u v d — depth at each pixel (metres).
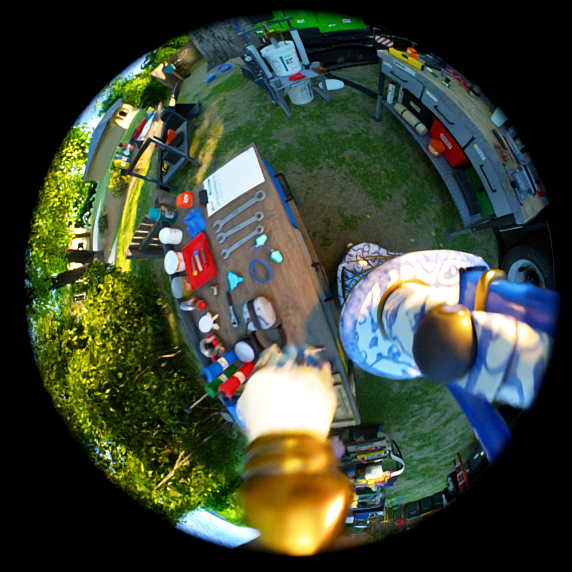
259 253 0.571
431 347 0.137
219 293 0.646
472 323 0.108
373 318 0.337
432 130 0.526
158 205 0.827
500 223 0.314
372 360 0.347
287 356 0.198
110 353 0.818
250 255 0.582
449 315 0.133
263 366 0.128
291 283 0.547
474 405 0.098
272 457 0.051
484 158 0.223
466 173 0.519
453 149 0.466
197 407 1.563
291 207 1.060
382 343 0.334
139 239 1.078
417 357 0.157
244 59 0.381
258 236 0.565
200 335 0.720
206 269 0.653
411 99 0.449
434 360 0.128
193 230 0.647
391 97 0.553
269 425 0.077
